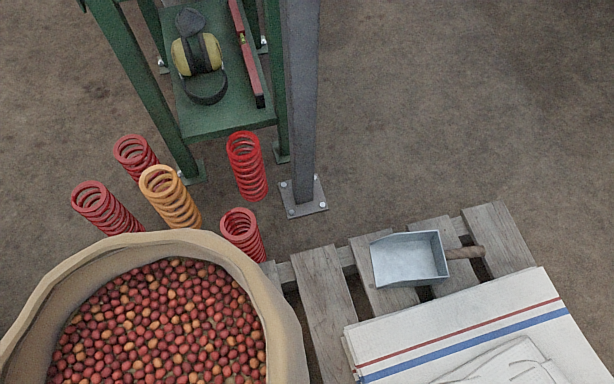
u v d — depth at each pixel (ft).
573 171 3.986
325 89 4.401
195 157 4.052
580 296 3.491
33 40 4.665
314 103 2.538
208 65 3.507
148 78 2.725
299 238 3.703
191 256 2.052
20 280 3.550
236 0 4.037
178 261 2.119
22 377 1.758
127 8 4.888
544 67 4.519
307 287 3.122
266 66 4.530
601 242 3.689
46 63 4.536
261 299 1.751
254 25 4.306
